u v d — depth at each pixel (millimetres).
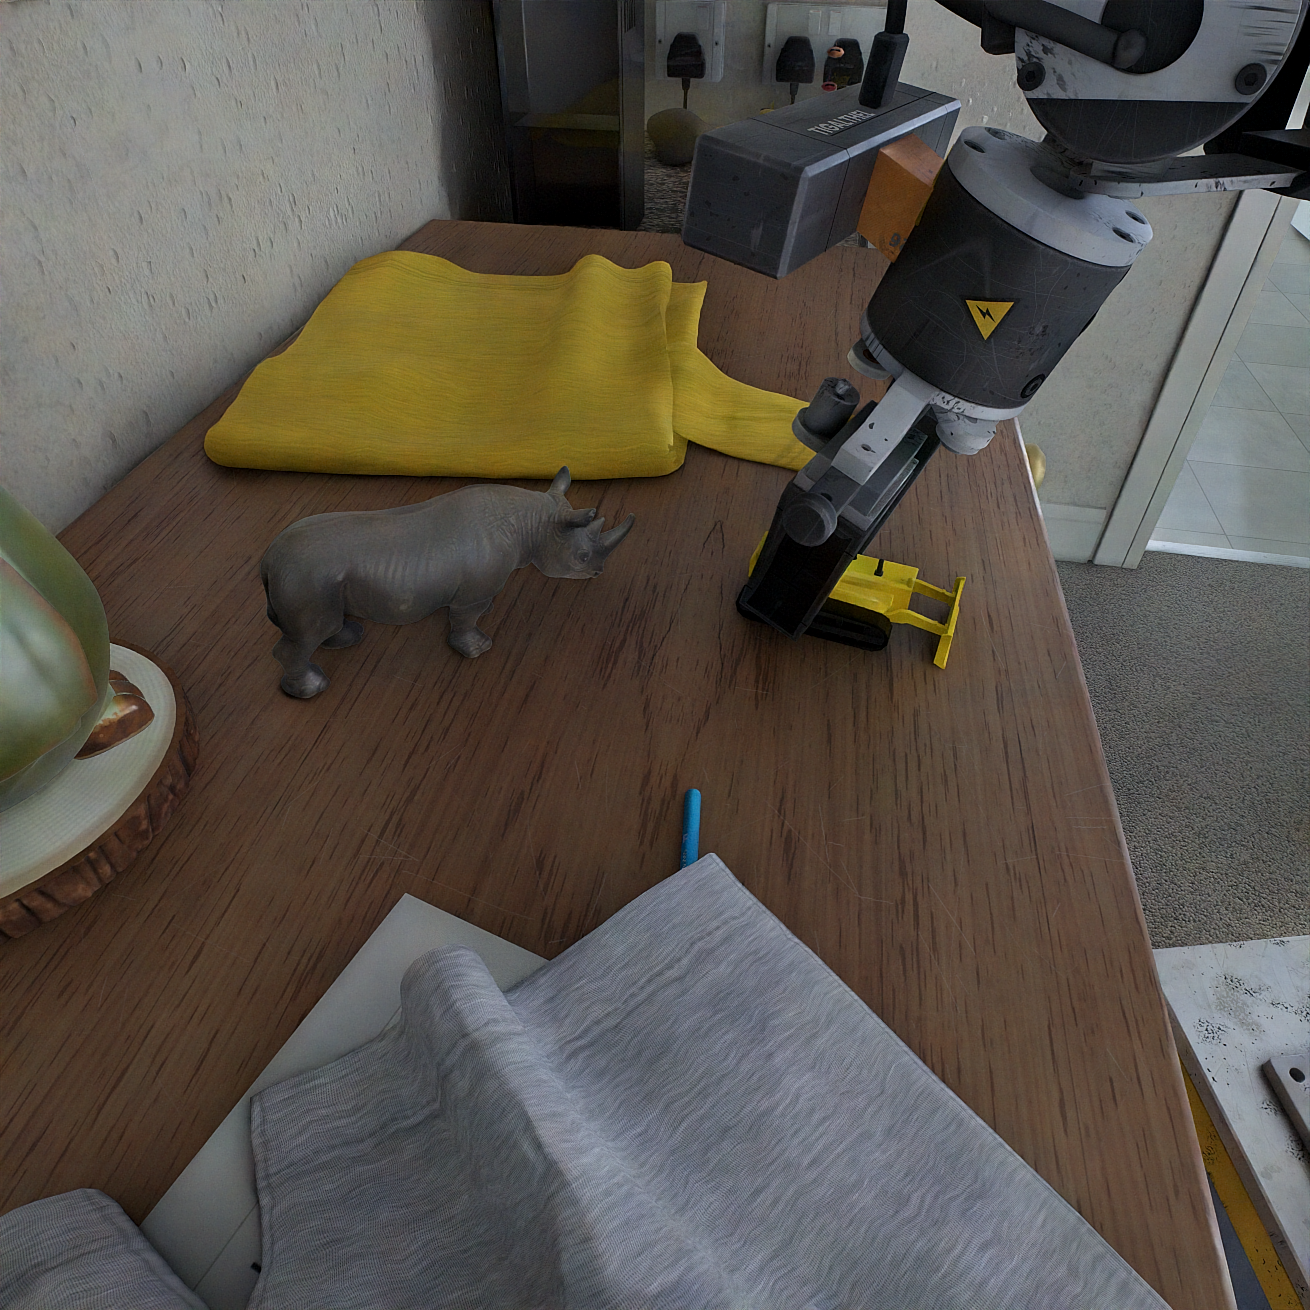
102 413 418
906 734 296
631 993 218
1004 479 418
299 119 542
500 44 679
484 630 333
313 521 284
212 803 272
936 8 1196
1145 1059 216
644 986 219
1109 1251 182
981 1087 211
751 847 262
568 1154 160
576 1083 200
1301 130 225
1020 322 227
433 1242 177
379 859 258
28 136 358
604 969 223
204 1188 190
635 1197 161
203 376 487
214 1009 224
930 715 303
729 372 499
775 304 575
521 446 405
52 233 376
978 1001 228
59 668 220
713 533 382
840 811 272
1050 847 263
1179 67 181
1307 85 1164
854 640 329
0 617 208
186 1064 213
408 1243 176
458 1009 177
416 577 288
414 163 702
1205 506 1873
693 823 263
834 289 596
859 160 222
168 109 433
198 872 254
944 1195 188
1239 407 2218
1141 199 1304
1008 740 295
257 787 277
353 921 243
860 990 230
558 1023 212
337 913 245
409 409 442
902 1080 208
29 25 350
